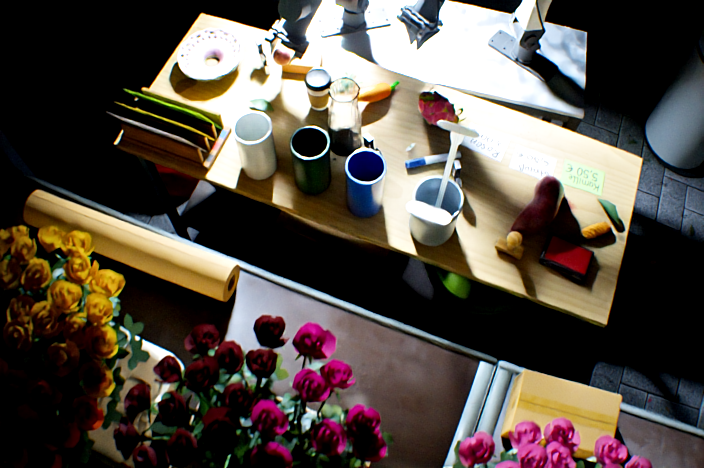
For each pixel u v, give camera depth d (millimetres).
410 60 1737
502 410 1249
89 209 1349
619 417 1242
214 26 1724
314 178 1440
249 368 824
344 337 1308
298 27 1447
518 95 1697
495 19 1811
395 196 1511
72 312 939
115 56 2693
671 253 2348
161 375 855
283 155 1552
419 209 1198
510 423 1163
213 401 888
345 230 1477
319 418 901
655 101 2644
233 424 780
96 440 1004
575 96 1702
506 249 1440
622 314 2238
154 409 854
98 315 875
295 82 1645
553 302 1408
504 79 1718
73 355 875
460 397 1260
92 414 868
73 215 1321
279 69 1662
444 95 1636
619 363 2162
